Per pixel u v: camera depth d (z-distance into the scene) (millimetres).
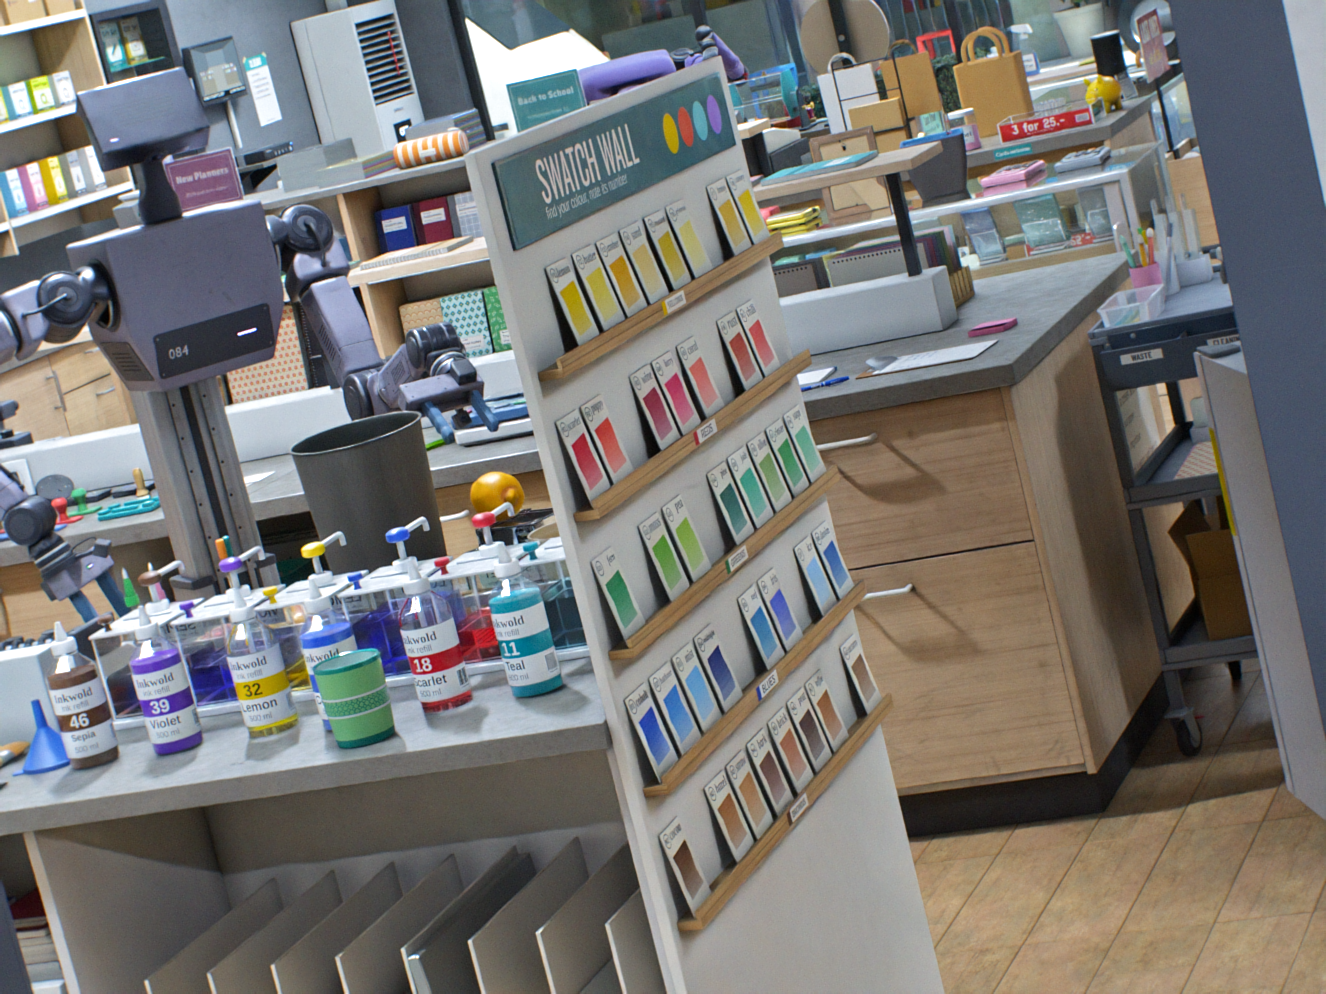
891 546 6200
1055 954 5546
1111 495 6624
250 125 14291
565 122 4224
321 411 7109
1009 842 6218
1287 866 5700
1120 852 5998
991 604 6164
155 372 5473
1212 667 7087
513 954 4383
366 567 4906
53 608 6840
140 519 6735
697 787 4275
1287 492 1752
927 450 6129
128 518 6791
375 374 5447
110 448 7303
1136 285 6541
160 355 5466
